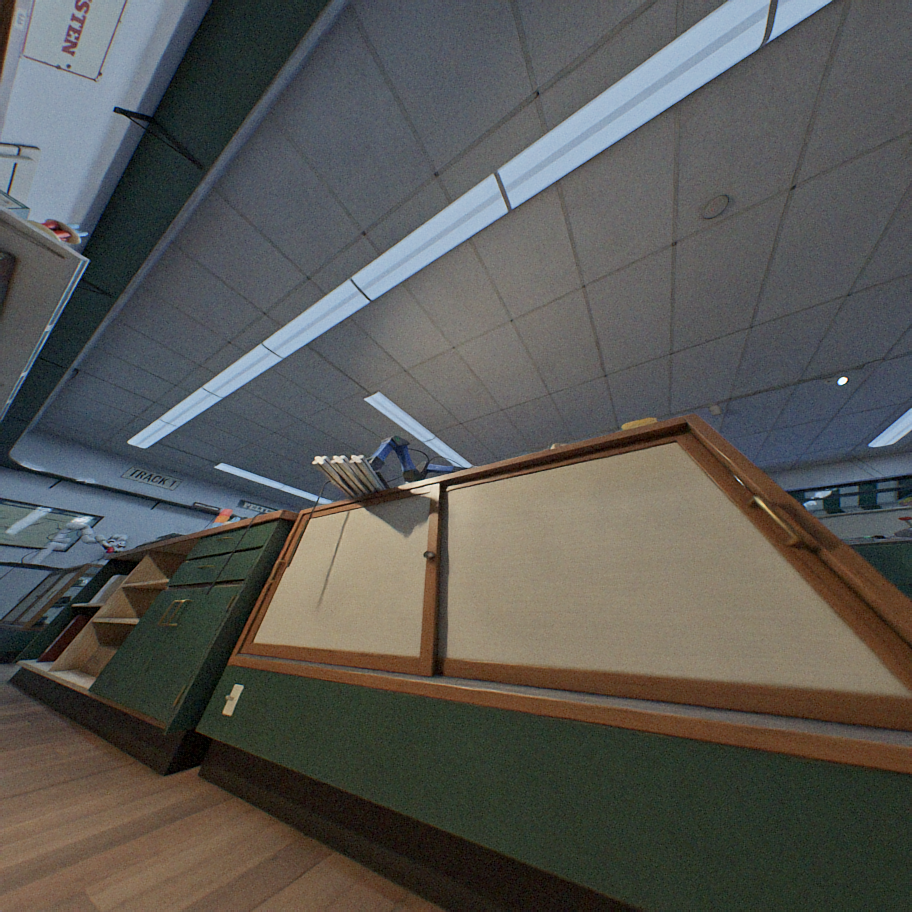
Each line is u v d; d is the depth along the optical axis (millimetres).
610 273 2095
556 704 432
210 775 681
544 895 354
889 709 316
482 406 3440
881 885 251
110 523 4146
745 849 291
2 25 510
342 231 1881
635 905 300
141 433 3914
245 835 511
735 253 1977
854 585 378
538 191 1666
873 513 4081
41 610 2399
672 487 588
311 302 2310
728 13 1161
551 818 364
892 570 1268
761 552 456
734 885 282
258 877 429
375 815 484
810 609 393
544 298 2267
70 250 846
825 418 3595
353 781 496
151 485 4707
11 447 3165
